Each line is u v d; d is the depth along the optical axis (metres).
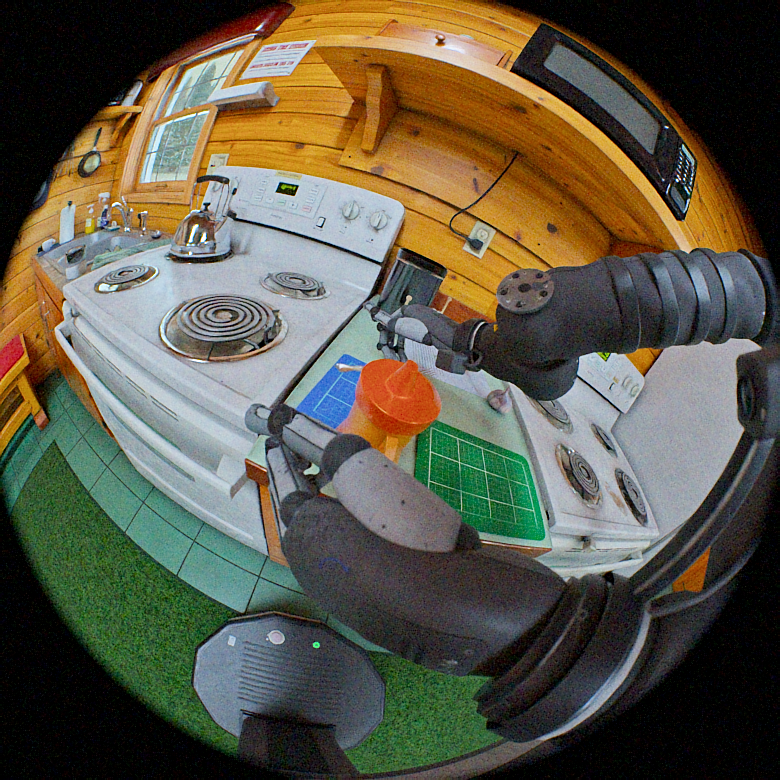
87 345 0.230
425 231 0.671
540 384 0.198
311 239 0.647
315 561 0.061
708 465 0.286
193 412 0.256
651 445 0.593
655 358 0.701
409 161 0.525
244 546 0.756
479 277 0.727
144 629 0.235
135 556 0.440
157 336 0.263
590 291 0.117
